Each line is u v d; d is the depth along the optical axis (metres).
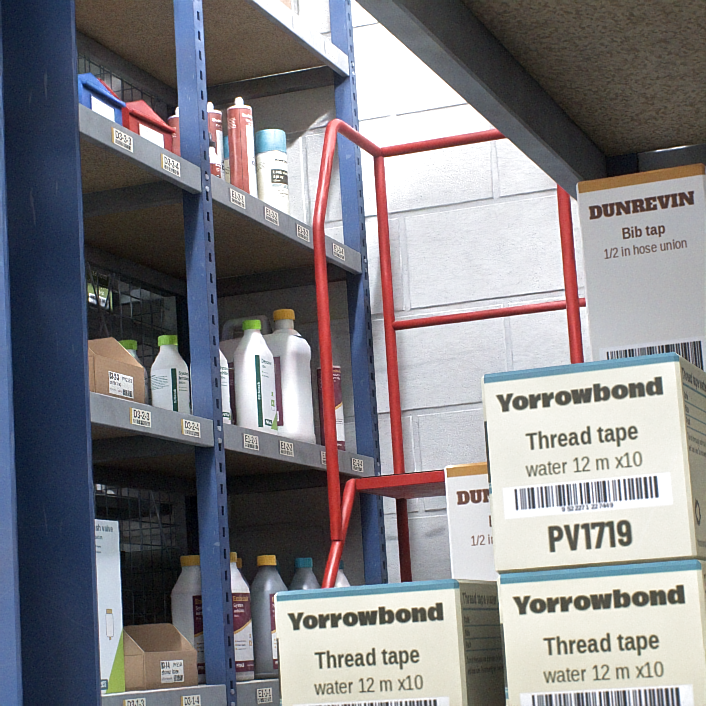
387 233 3.935
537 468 0.515
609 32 0.996
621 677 0.497
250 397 3.486
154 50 3.962
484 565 0.760
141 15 3.744
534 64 1.044
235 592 3.271
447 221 4.029
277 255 3.958
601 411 0.510
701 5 0.962
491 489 0.519
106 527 2.856
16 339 0.472
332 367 3.512
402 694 0.525
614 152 1.244
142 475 3.860
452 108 4.064
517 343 3.936
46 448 0.465
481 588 0.546
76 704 0.453
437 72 0.936
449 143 3.906
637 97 1.120
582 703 0.500
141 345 4.262
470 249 4.001
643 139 1.216
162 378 3.369
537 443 0.516
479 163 4.020
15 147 0.480
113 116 3.045
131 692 2.819
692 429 0.512
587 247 0.762
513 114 1.021
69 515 0.460
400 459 3.852
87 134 2.861
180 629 3.284
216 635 3.134
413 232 4.054
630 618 0.498
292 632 0.539
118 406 2.855
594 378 0.512
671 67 1.065
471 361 3.966
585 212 0.765
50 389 0.467
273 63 4.098
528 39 1.000
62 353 0.467
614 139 1.211
